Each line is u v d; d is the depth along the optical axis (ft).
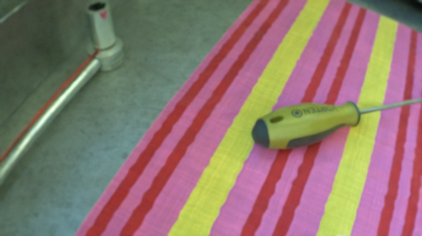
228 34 1.272
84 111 1.025
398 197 1.005
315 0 1.487
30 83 1.014
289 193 0.969
